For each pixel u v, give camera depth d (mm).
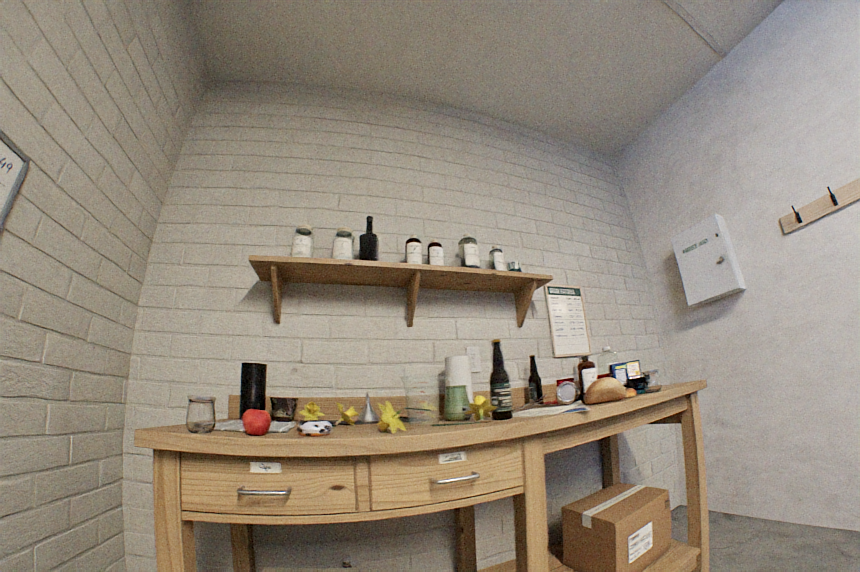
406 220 1564
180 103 1193
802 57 877
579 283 1811
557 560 1104
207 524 915
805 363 1004
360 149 1614
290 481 590
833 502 754
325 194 1470
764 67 1090
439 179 1706
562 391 1126
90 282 749
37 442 486
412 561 1111
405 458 681
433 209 1633
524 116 2013
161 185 1156
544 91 1798
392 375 1325
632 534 887
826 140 856
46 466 502
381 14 1303
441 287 1484
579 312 1731
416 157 1709
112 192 822
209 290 1177
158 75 956
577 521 1042
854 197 759
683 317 1786
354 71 1617
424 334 1422
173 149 1211
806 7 779
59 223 589
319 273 1232
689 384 1004
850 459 726
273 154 1444
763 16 999
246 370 992
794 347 1068
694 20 1155
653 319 1975
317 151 1531
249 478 564
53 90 476
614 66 1556
